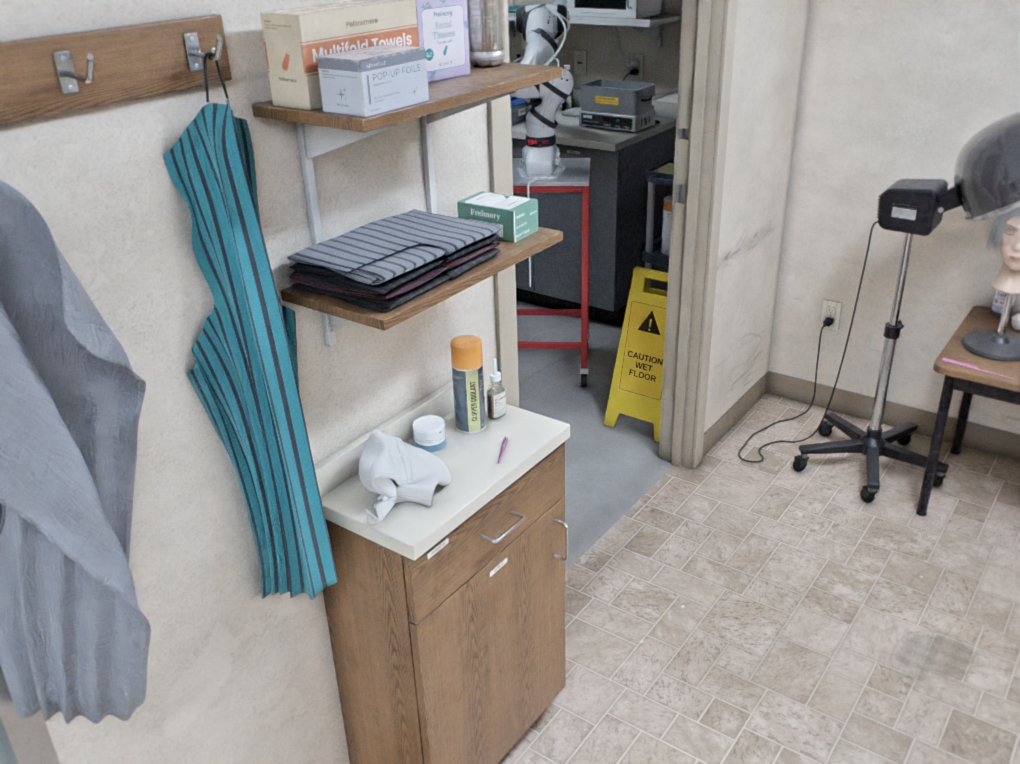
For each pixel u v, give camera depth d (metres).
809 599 2.700
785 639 2.558
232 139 1.317
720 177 2.873
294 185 1.509
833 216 3.380
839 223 3.377
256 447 1.520
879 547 2.905
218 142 1.309
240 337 1.433
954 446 3.361
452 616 1.770
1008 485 3.186
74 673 1.306
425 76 1.353
